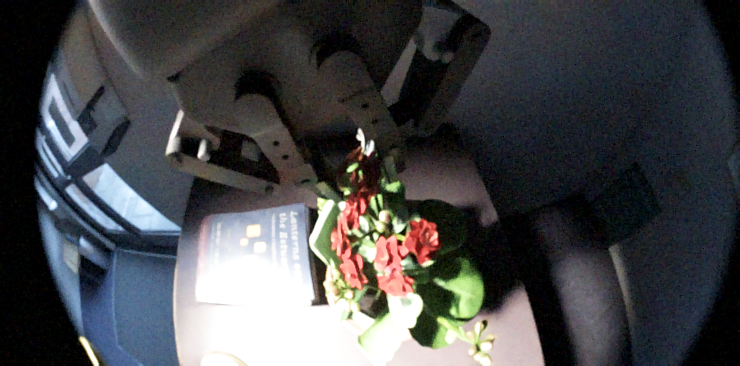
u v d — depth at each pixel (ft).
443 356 0.729
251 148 0.322
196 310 0.727
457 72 0.252
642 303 1.971
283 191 1.229
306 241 0.966
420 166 1.357
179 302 0.721
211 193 1.189
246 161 1.356
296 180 0.331
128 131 0.908
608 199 3.626
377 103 0.234
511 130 1.949
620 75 1.489
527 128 1.973
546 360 2.329
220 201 1.160
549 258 3.645
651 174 2.383
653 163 2.315
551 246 3.800
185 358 0.507
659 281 1.665
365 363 0.711
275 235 0.972
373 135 0.278
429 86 0.282
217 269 0.825
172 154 0.184
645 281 2.118
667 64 1.262
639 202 2.700
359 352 0.743
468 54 0.231
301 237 0.977
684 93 1.158
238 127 0.209
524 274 3.505
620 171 3.323
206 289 0.748
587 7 0.908
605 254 3.476
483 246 1.054
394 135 0.322
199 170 0.226
